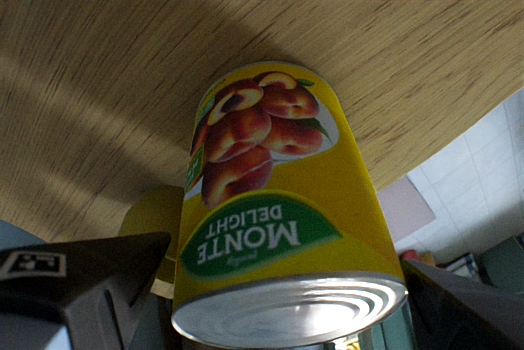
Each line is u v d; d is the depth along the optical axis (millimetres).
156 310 629
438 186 1602
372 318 98
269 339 101
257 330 91
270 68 134
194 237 86
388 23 128
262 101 116
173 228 151
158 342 574
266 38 132
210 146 110
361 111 162
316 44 135
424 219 1807
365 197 92
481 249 2381
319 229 75
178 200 164
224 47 134
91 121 153
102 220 211
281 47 136
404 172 196
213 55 136
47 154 165
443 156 1440
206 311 77
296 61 141
